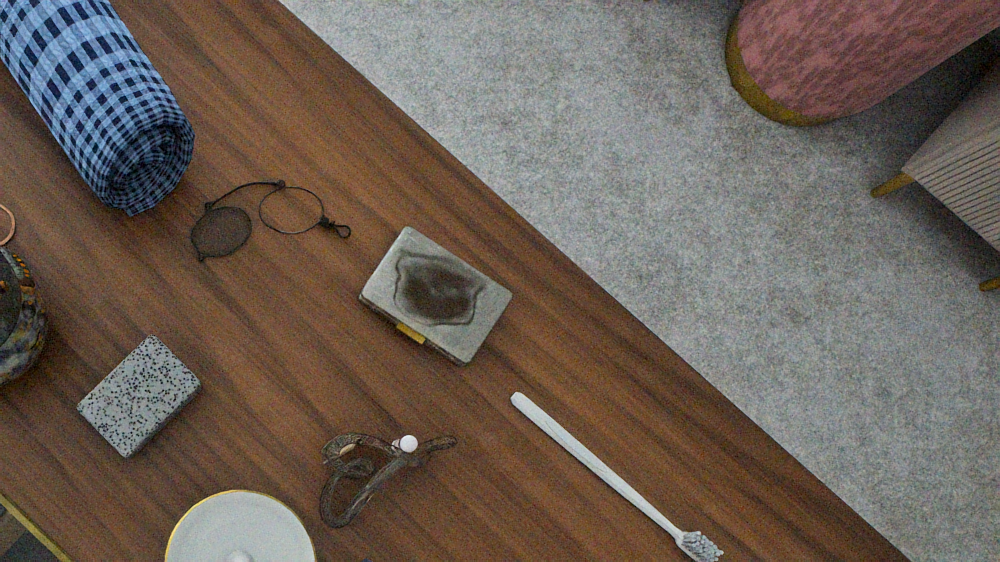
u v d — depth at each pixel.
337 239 0.501
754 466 0.490
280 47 0.511
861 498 1.387
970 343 1.407
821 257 1.420
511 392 0.494
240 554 0.473
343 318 0.497
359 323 0.497
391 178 0.504
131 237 0.502
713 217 1.425
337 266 0.500
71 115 0.426
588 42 1.450
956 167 1.235
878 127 1.437
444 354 0.488
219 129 0.507
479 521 0.488
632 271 1.418
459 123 1.439
